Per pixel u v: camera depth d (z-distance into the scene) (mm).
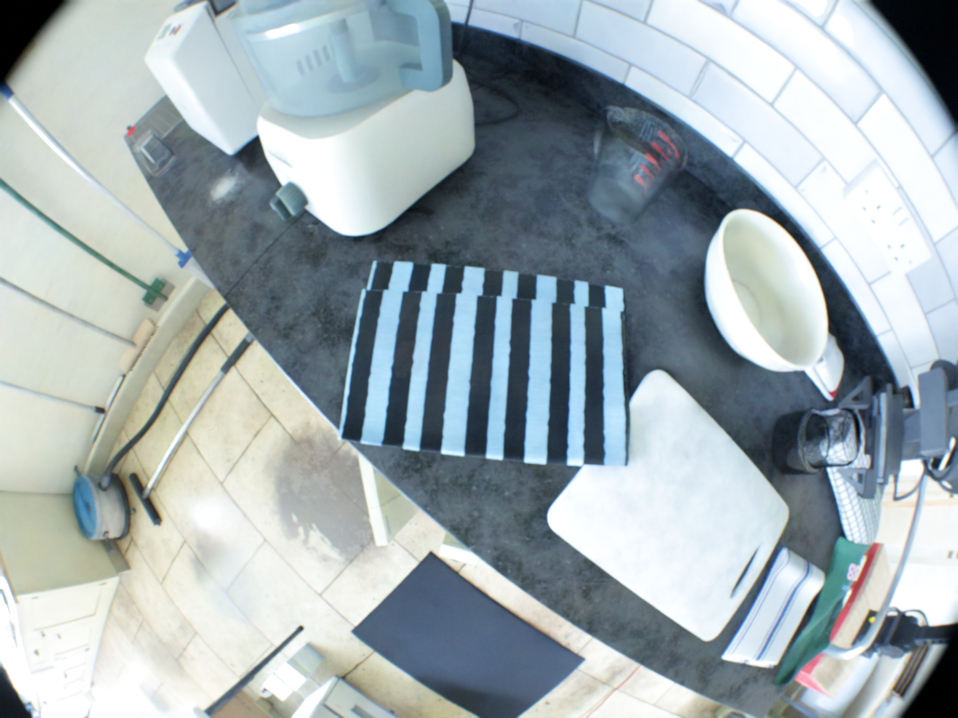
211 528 1149
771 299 345
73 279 653
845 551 264
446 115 295
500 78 457
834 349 332
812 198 269
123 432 1234
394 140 275
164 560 1101
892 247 169
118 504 1031
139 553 1097
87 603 712
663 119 367
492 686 1011
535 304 360
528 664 1031
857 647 149
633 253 376
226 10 191
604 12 269
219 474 1201
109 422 1131
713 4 155
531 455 325
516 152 411
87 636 697
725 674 256
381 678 1023
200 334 1295
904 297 195
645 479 312
